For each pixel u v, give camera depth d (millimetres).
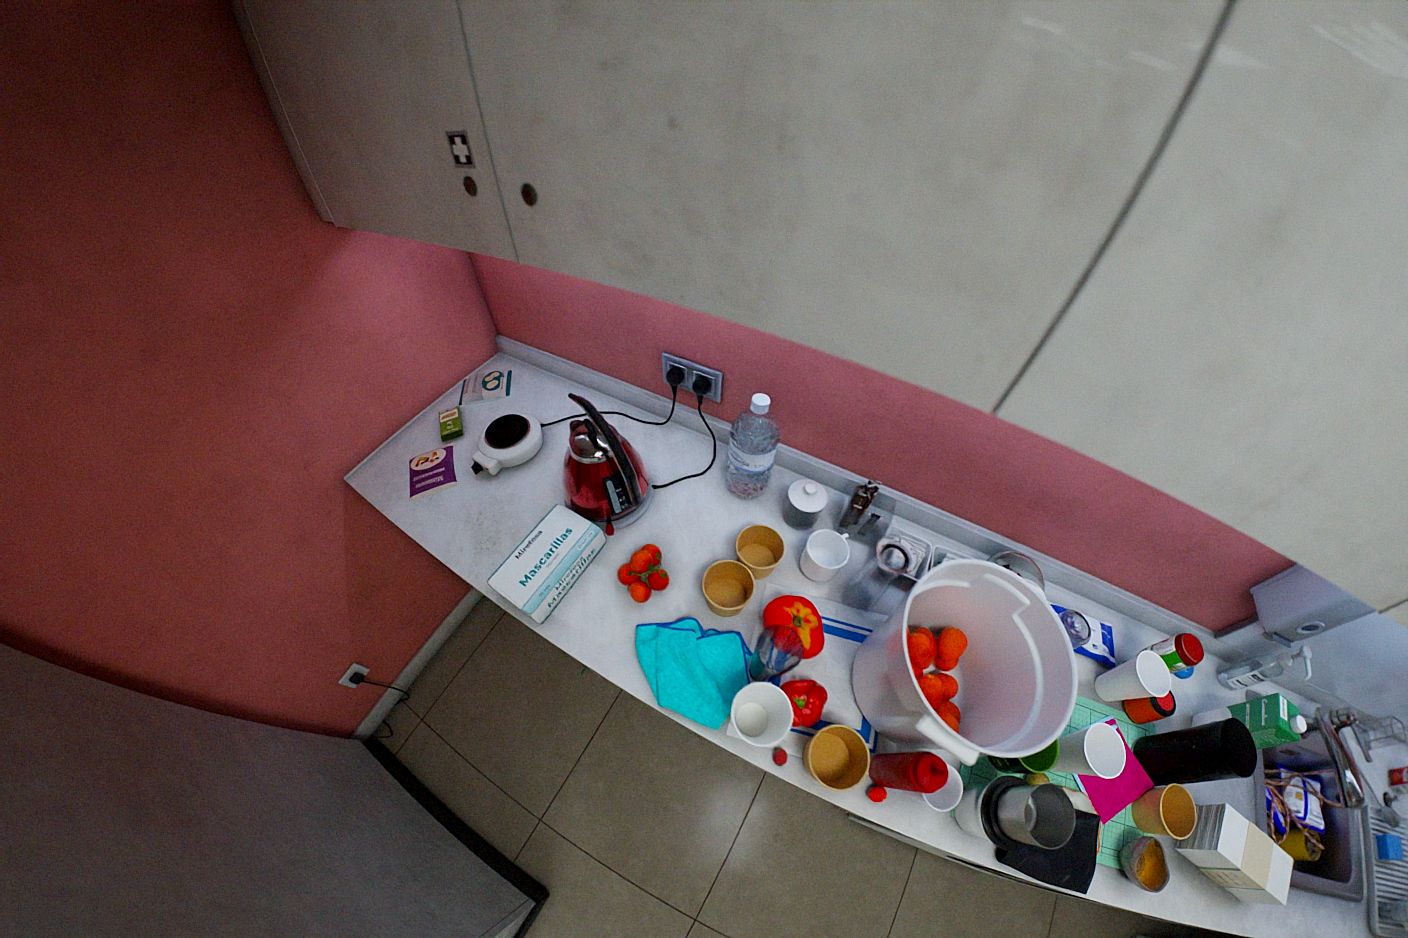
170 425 508
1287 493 207
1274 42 81
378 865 630
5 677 213
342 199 535
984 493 762
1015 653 561
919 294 282
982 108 182
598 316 937
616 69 254
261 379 649
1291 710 414
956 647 635
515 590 701
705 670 663
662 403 1032
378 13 270
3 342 225
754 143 258
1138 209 173
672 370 913
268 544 762
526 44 260
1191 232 163
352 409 870
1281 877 315
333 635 1001
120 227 332
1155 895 410
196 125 366
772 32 200
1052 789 430
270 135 477
